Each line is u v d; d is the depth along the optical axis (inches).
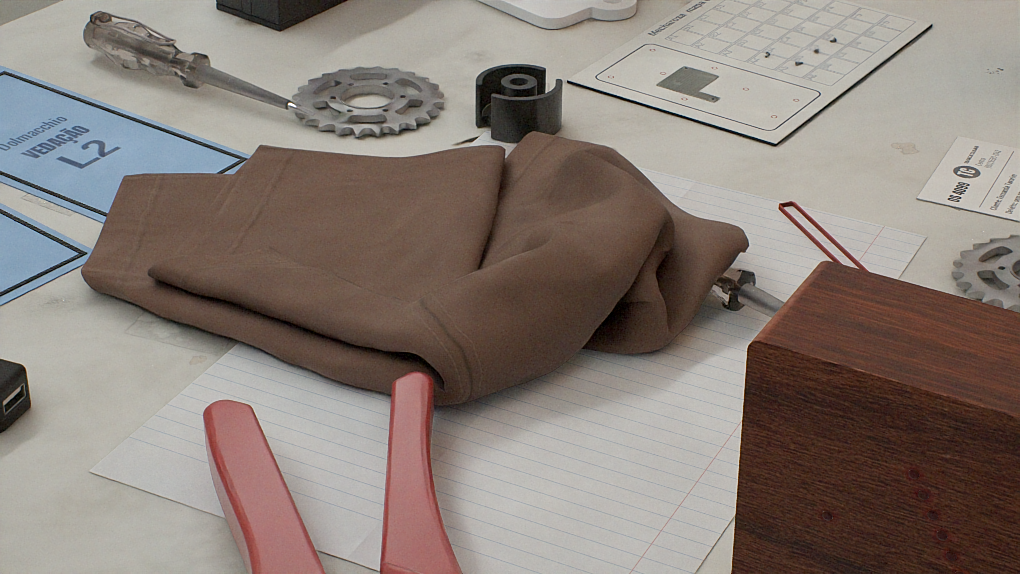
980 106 37.92
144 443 28.62
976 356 19.71
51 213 34.29
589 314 29.70
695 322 31.40
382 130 36.75
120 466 28.15
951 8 41.79
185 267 31.24
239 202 34.28
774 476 20.64
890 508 20.08
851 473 20.12
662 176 35.47
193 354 30.61
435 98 37.72
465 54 39.78
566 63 39.45
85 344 30.83
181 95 38.17
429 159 35.27
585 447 28.58
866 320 20.26
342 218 33.72
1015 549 19.54
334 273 32.04
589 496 27.62
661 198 33.88
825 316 20.32
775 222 34.09
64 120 37.21
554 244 29.69
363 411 29.31
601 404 29.49
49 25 40.87
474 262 31.25
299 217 33.83
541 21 40.76
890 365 19.58
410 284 31.23
